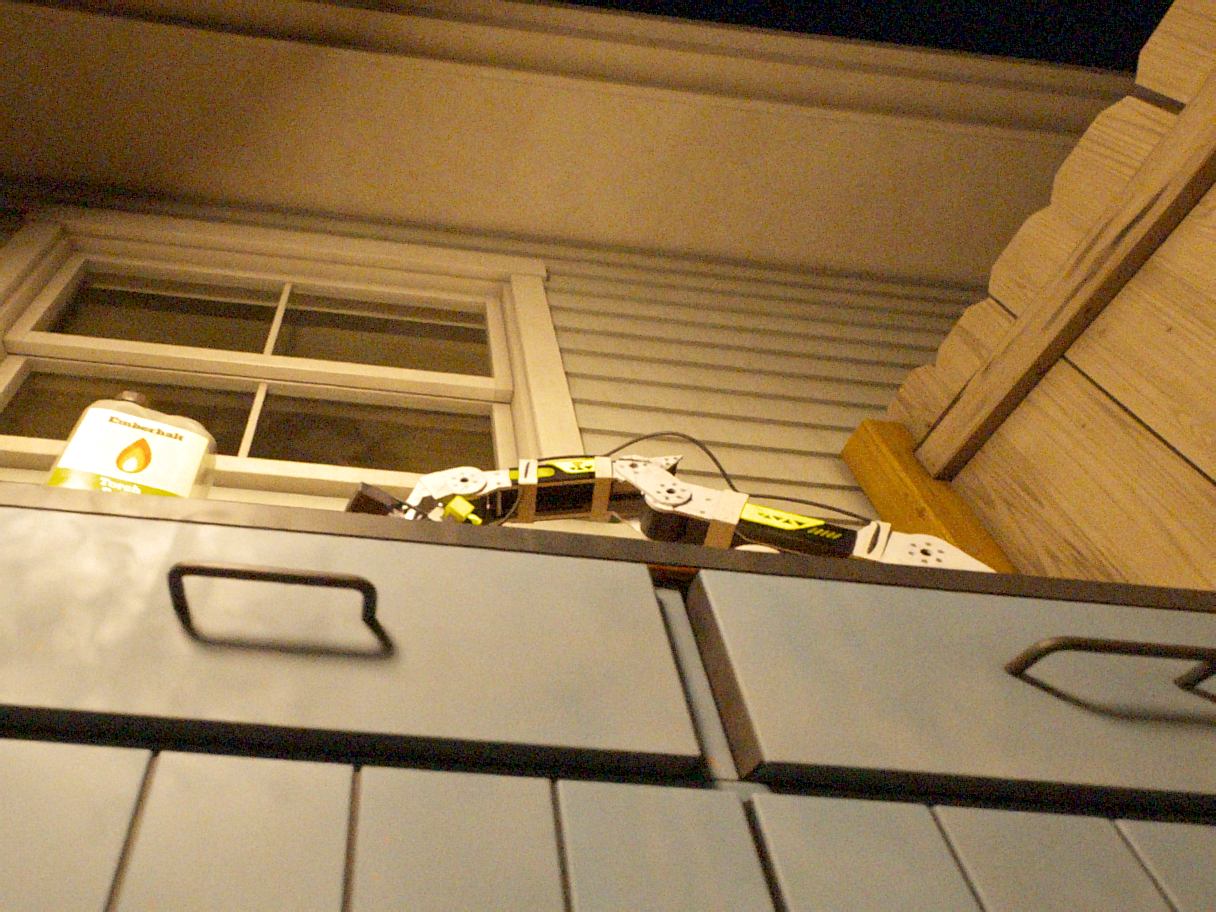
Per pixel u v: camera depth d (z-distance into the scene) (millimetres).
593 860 360
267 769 376
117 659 413
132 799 358
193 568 418
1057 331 1079
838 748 420
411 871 347
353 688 416
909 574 540
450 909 337
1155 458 964
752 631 478
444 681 425
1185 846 399
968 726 441
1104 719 456
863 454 1404
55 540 471
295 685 413
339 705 407
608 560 520
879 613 502
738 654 463
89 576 453
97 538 476
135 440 676
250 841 349
